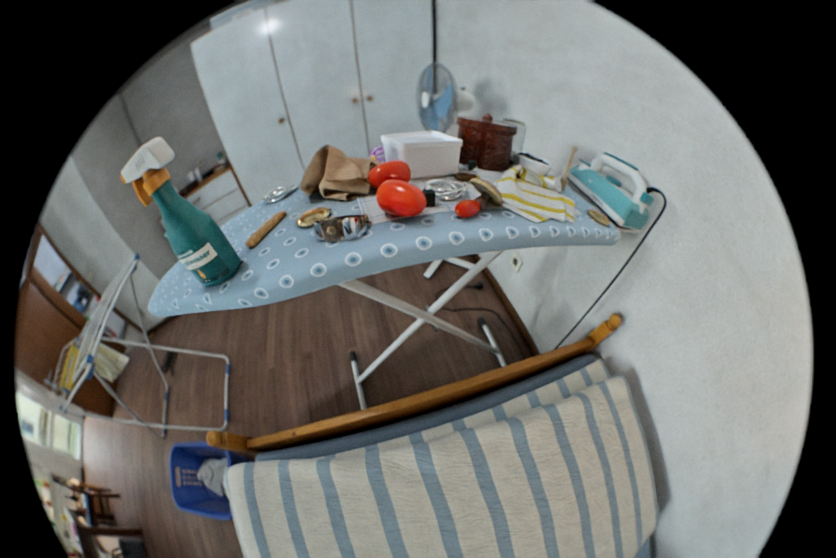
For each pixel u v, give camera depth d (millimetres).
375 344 1176
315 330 1229
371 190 297
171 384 1093
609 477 380
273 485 409
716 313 186
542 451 432
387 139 264
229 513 577
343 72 559
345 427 545
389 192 214
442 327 703
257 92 464
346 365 1129
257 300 227
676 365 343
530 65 250
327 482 417
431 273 1350
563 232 253
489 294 1306
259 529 353
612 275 515
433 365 1116
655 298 379
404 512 392
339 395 1061
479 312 1248
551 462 419
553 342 935
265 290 218
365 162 284
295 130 844
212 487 760
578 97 235
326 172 245
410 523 381
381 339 1188
